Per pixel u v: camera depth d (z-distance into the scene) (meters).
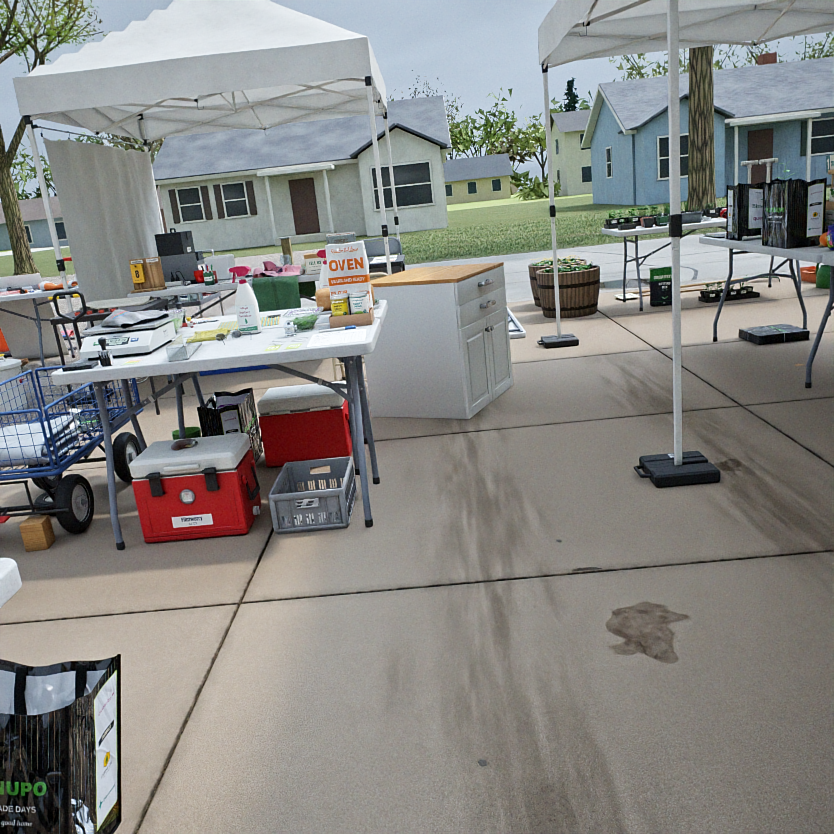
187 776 1.812
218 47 5.392
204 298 7.569
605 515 2.966
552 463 3.575
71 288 7.346
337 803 1.681
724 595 2.328
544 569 2.602
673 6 2.780
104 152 6.535
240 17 5.767
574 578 2.522
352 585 2.635
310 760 1.821
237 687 2.134
